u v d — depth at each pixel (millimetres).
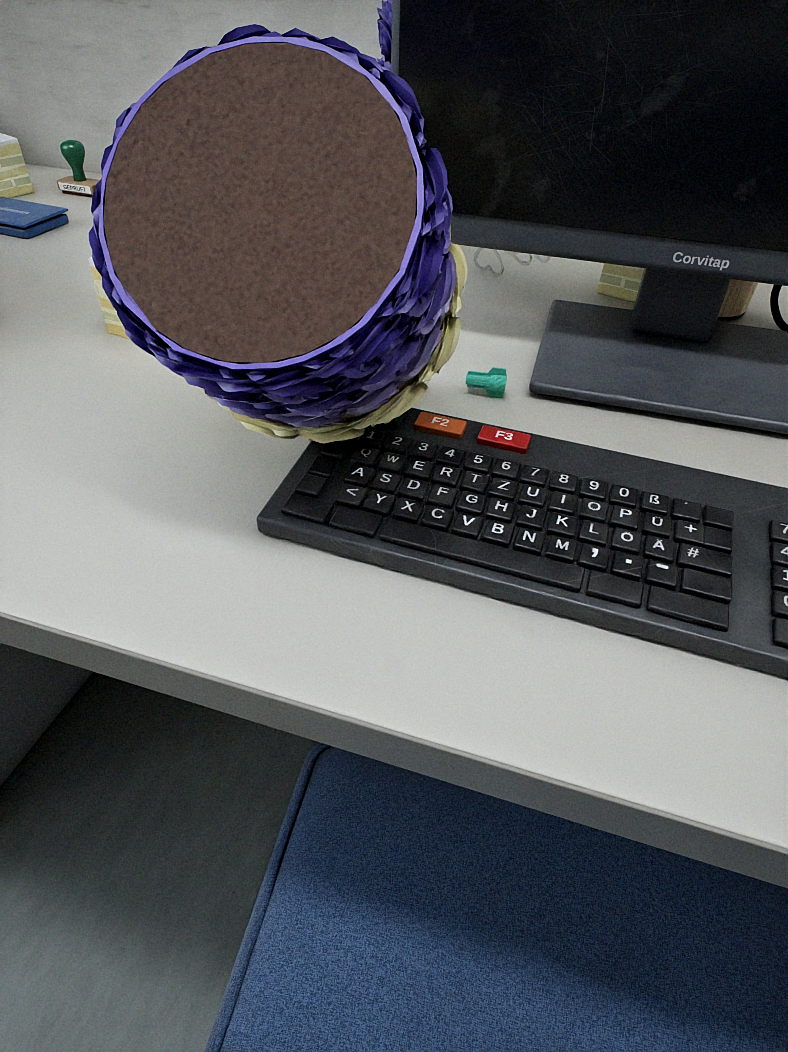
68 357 585
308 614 374
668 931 517
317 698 333
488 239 561
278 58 319
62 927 918
